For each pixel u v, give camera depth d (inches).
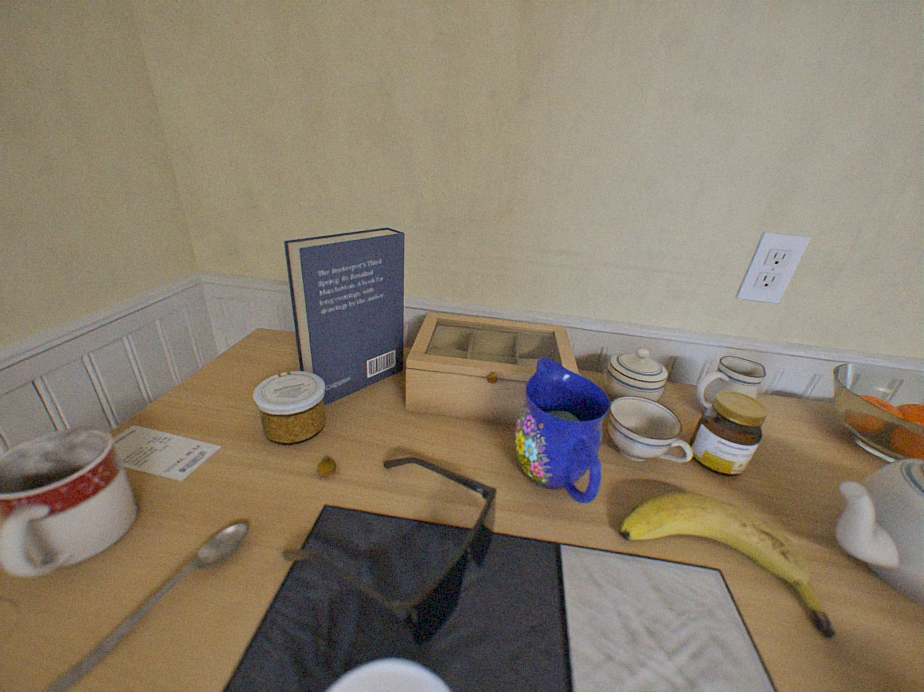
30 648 11.90
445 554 15.47
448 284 28.90
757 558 15.96
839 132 22.05
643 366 24.00
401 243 22.89
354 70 23.52
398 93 23.78
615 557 15.93
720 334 27.98
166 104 25.69
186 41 23.95
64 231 21.45
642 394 23.52
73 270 22.12
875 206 23.43
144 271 26.35
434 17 21.91
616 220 25.51
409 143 24.96
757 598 15.01
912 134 21.71
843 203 23.55
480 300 29.15
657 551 16.38
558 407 20.39
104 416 24.76
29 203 19.79
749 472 20.95
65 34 20.36
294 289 20.50
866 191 23.15
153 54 24.49
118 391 25.43
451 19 21.86
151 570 14.16
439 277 28.74
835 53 20.60
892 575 15.47
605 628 13.57
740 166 23.32
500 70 22.64
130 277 25.43
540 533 16.69
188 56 24.29
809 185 23.34
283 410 18.71
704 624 13.97
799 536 17.65
